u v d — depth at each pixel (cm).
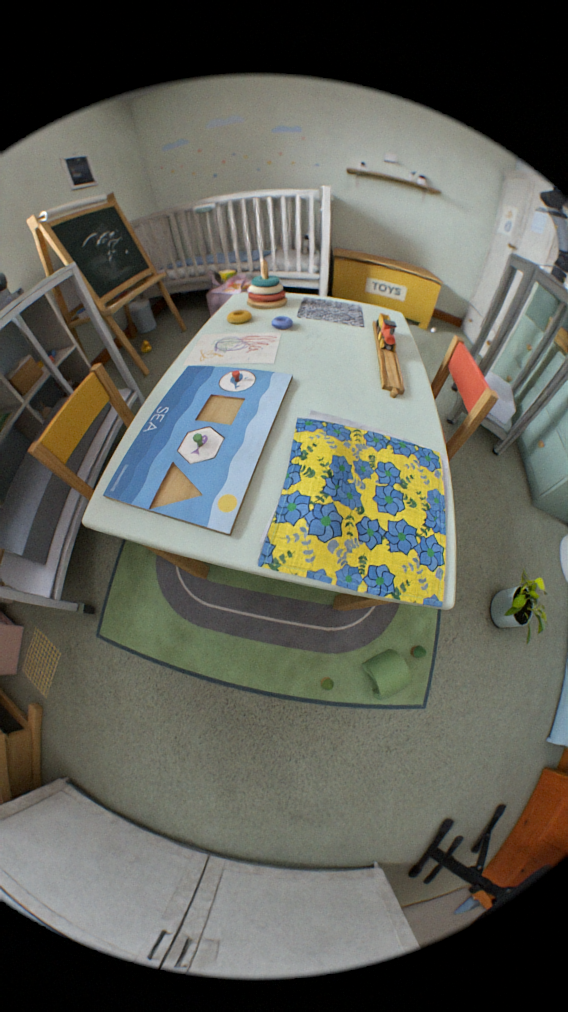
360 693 61.0
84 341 113.3
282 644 69.0
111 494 31.7
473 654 59.5
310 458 29.6
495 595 63.8
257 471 31.7
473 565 70.5
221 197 58.8
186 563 60.2
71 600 78.9
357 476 29.3
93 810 38.8
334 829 41.5
